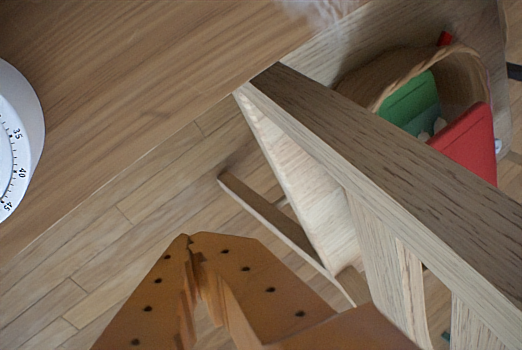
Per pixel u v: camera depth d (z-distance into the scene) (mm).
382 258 273
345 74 471
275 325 73
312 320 73
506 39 950
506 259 126
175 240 107
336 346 56
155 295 85
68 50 165
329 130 234
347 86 451
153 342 71
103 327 1015
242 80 206
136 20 172
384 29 473
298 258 1207
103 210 891
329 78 468
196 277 105
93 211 881
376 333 57
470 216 146
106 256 939
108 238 923
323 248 577
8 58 154
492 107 607
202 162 950
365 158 201
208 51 193
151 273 93
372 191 194
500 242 132
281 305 78
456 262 142
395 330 58
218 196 1005
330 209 552
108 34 170
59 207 191
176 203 964
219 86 202
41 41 158
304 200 526
